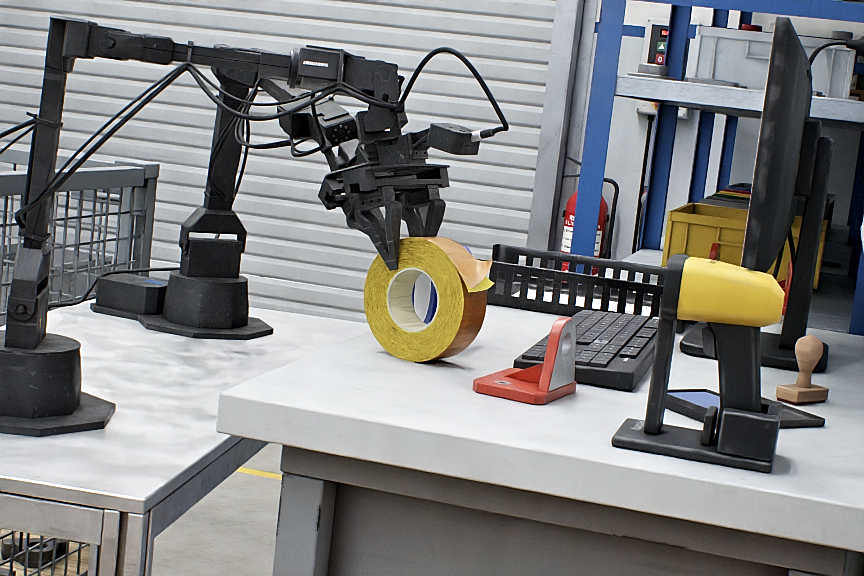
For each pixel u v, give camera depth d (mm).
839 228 4724
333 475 1370
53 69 1548
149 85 5604
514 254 2332
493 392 1458
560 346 1461
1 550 2922
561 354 1468
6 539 2920
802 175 1843
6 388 1554
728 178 5023
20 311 1554
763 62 2707
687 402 1466
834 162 4988
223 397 1341
